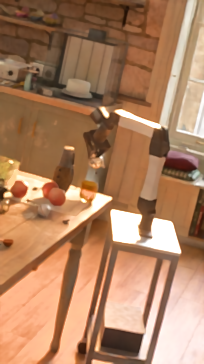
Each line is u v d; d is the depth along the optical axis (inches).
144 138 247.57
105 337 150.89
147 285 211.00
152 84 244.00
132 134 249.14
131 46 246.57
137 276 215.66
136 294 203.57
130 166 250.96
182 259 236.37
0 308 178.76
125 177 251.99
